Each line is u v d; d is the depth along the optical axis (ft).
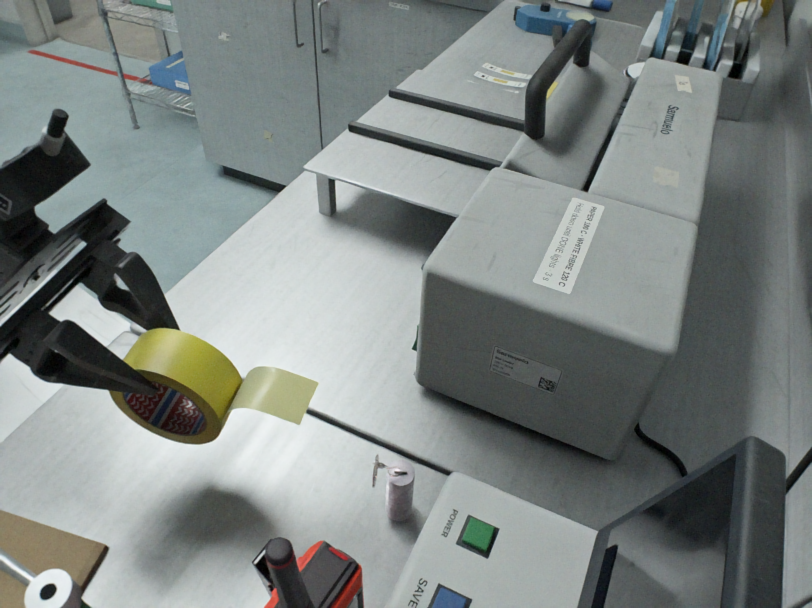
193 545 1.493
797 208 2.557
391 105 2.762
